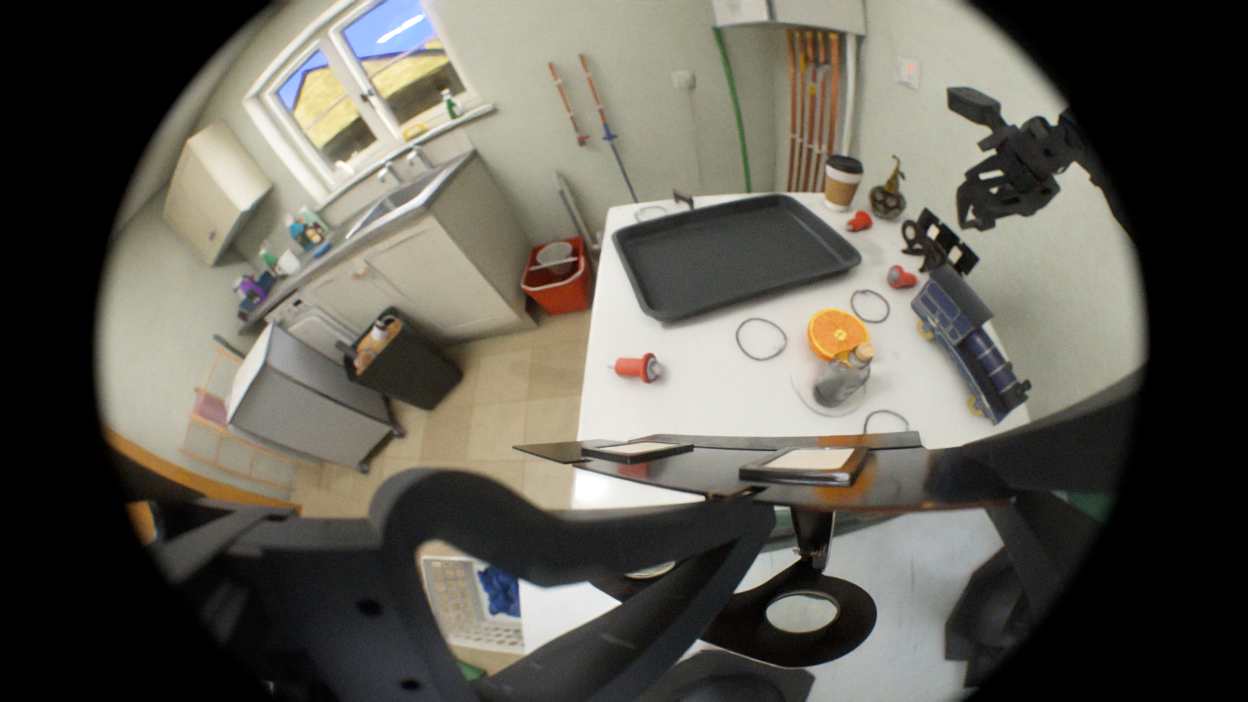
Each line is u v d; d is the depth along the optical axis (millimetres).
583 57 736
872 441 72
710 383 319
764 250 402
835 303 334
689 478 62
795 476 52
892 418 243
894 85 323
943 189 379
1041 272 191
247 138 499
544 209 1466
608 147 1172
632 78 861
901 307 305
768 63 738
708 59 762
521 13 531
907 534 214
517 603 808
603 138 1090
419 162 1083
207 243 702
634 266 436
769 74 788
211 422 667
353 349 1134
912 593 164
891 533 224
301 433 920
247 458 1055
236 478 897
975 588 113
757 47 674
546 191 1367
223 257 969
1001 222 255
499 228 1303
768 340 330
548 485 1110
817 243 390
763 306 356
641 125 1073
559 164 1235
